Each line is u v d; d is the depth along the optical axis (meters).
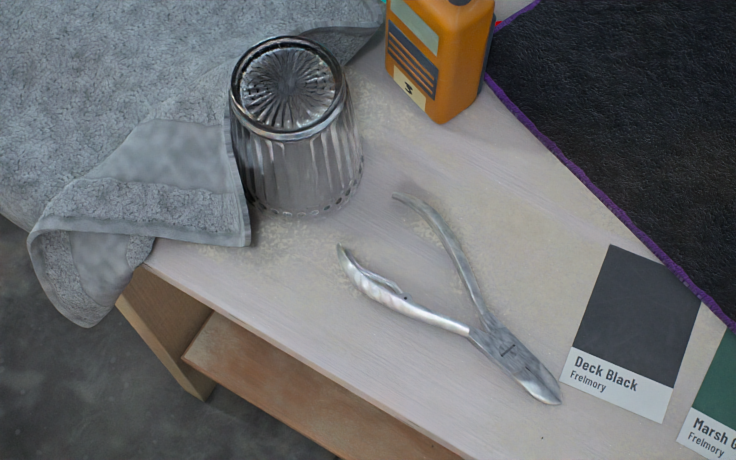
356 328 0.559
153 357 1.483
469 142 0.604
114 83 0.604
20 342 1.493
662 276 0.570
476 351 0.554
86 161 0.595
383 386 0.546
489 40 0.551
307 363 0.564
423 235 0.581
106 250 0.573
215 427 1.443
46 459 1.426
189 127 0.578
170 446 1.432
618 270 0.571
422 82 0.576
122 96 0.602
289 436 1.437
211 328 1.252
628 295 0.566
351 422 1.206
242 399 1.458
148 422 1.446
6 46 0.619
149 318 1.072
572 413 0.540
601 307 0.563
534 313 0.562
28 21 0.621
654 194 0.585
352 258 0.564
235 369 1.232
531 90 0.612
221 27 0.632
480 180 0.594
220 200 0.572
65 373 1.474
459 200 0.589
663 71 0.617
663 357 0.552
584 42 0.626
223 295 0.567
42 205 0.586
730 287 0.563
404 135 0.606
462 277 0.562
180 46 0.621
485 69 0.585
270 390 1.221
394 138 0.605
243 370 1.231
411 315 0.553
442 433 0.536
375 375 0.549
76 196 0.568
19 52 0.617
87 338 1.495
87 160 0.596
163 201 0.568
